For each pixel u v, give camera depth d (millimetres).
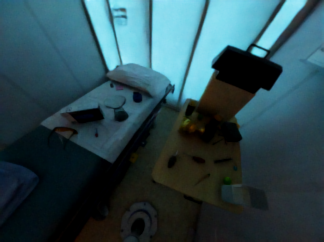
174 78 1380
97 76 1582
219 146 606
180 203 1001
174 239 812
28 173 405
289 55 622
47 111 1106
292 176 380
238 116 1042
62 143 550
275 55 769
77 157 530
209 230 716
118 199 920
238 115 1050
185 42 990
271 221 380
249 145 718
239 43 837
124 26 1048
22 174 395
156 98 1021
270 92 696
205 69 1138
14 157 455
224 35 834
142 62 1347
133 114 803
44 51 879
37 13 729
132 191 988
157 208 939
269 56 817
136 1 840
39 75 919
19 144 496
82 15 1029
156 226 819
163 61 1239
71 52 1100
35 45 805
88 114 639
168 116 1744
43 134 562
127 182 1030
